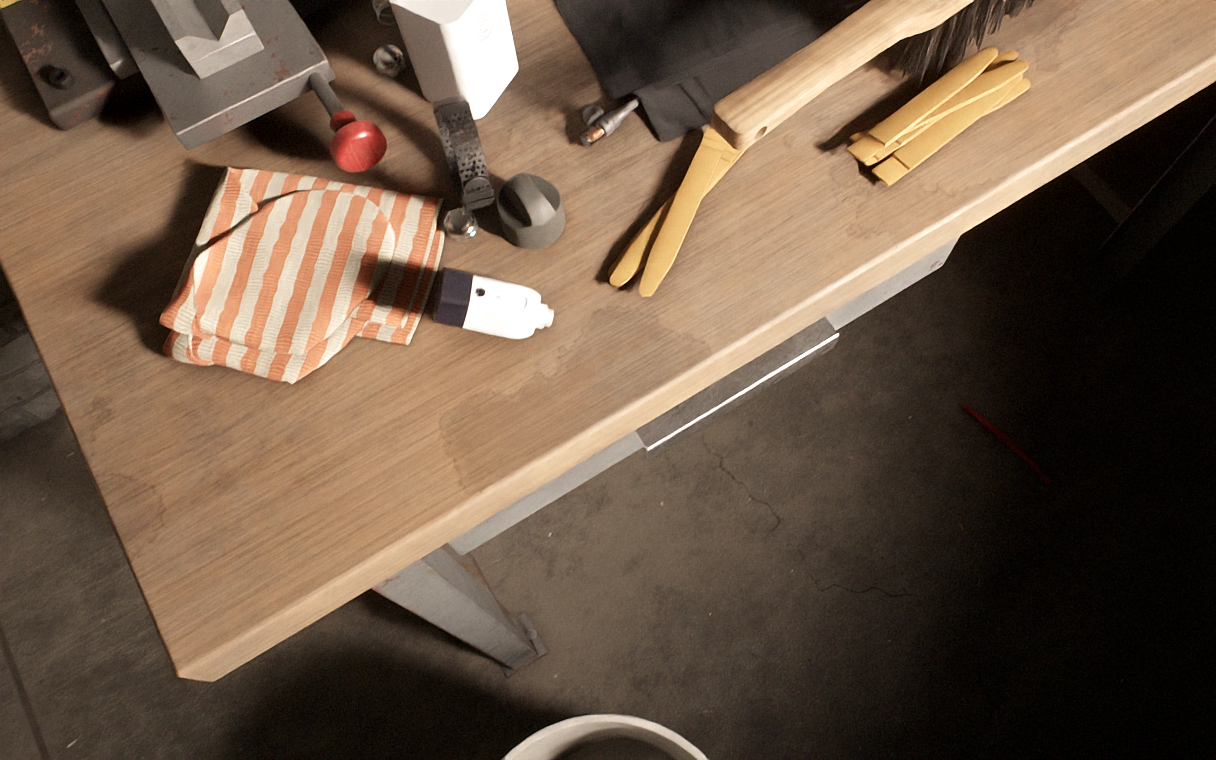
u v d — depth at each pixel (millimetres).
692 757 993
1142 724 1300
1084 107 605
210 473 535
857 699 1326
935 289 1557
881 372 1506
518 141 611
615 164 602
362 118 623
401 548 520
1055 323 1527
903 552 1399
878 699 1325
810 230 579
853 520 1420
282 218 582
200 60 577
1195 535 1393
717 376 581
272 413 547
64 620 1407
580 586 1398
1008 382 1492
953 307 1544
